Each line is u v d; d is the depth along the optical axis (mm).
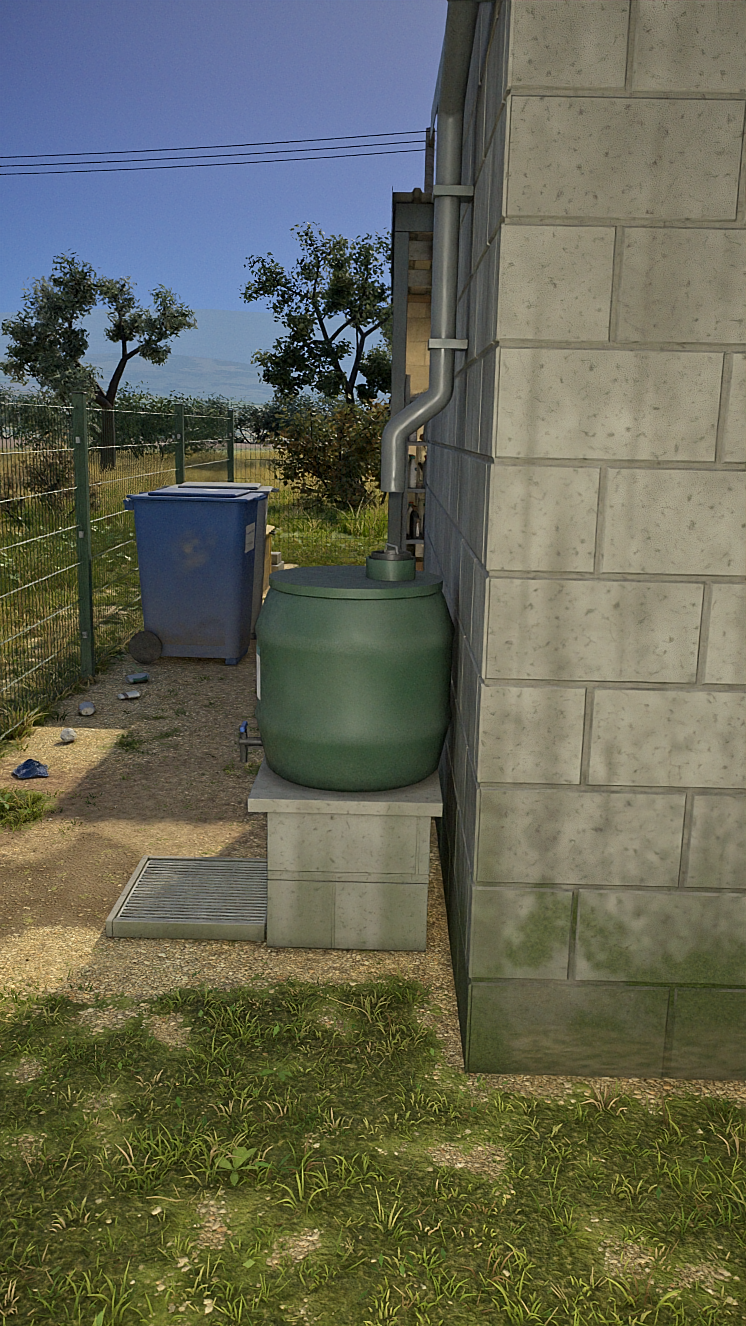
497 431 2143
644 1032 2412
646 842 2318
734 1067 2427
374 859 2945
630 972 2382
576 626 2223
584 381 2121
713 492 2162
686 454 2147
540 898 2349
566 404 2130
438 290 2871
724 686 2251
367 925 2985
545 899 2350
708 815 2304
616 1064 2430
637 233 2062
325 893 2967
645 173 2040
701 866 2328
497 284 2118
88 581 5927
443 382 2916
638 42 1993
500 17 2191
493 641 2232
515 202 2054
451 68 2561
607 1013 2404
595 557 2198
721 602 2208
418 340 10664
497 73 2227
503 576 2210
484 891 2348
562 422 2138
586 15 1985
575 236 2065
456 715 2994
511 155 2037
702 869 2329
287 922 2987
